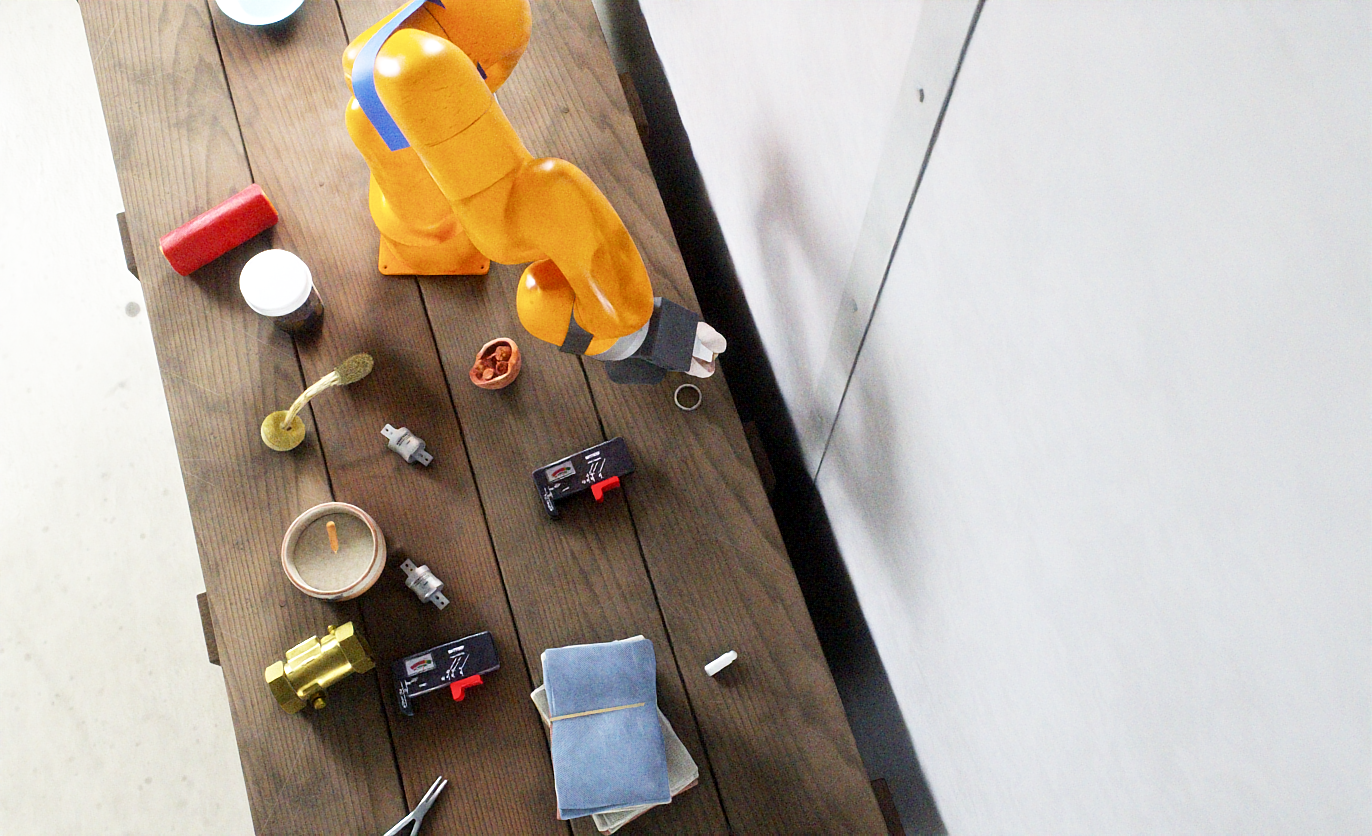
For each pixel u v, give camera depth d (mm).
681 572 1380
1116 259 550
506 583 1379
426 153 1017
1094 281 577
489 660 1333
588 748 1239
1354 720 480
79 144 2304
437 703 1341
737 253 1482
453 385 1451
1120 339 570
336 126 1557
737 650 1353
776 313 1355
